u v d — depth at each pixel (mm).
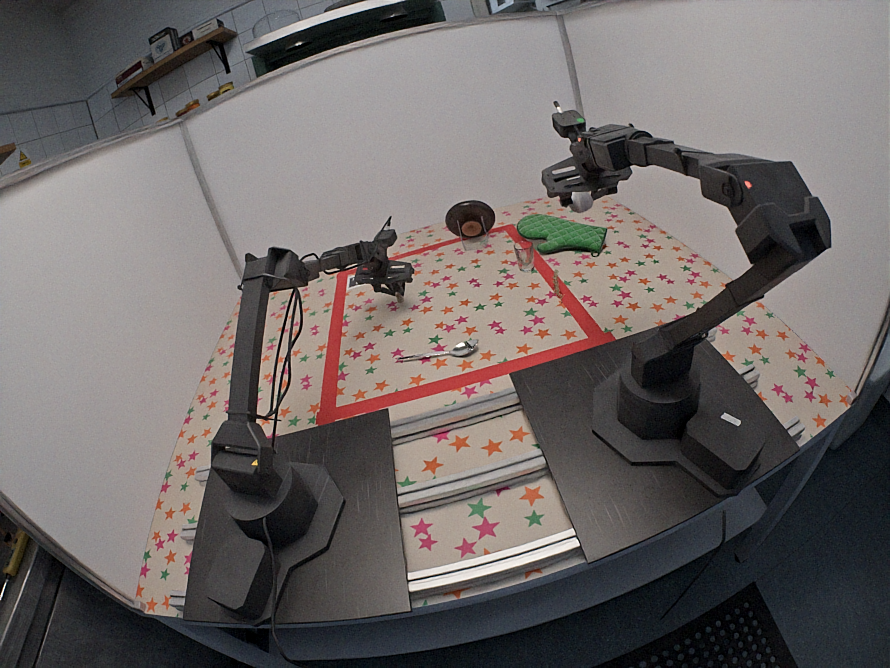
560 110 590
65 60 997
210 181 1279
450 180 1445
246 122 1191
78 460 506
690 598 871
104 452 588
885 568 573
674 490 472
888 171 291
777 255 230
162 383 865
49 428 452
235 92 1101
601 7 859
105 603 482
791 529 875
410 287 1167
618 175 605
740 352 666
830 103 349
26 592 304
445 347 909
